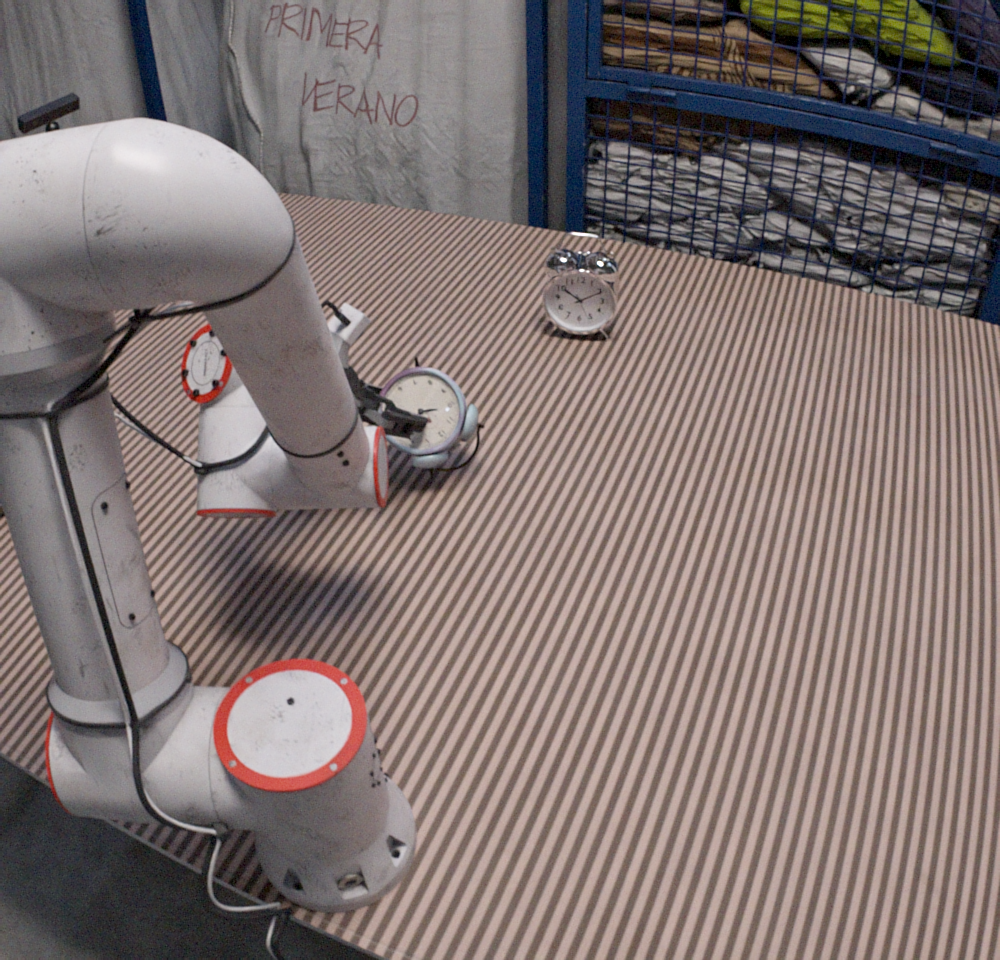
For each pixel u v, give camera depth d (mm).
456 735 844
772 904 692
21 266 440
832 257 1756
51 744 607
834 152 1583
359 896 694
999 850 698
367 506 834
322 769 588
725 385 1263
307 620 958
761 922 680
